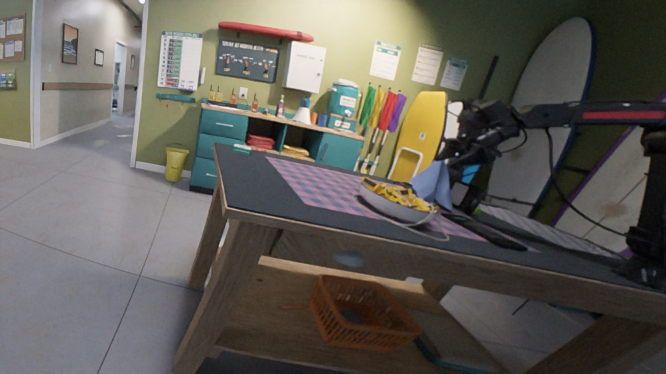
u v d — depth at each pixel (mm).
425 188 506
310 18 1792
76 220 1873
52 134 4016
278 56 2045
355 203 518
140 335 974
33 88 3285
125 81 7100
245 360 817
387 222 417
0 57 3315
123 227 1820
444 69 1329
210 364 820
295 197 546
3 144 3771
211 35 2261
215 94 2454
